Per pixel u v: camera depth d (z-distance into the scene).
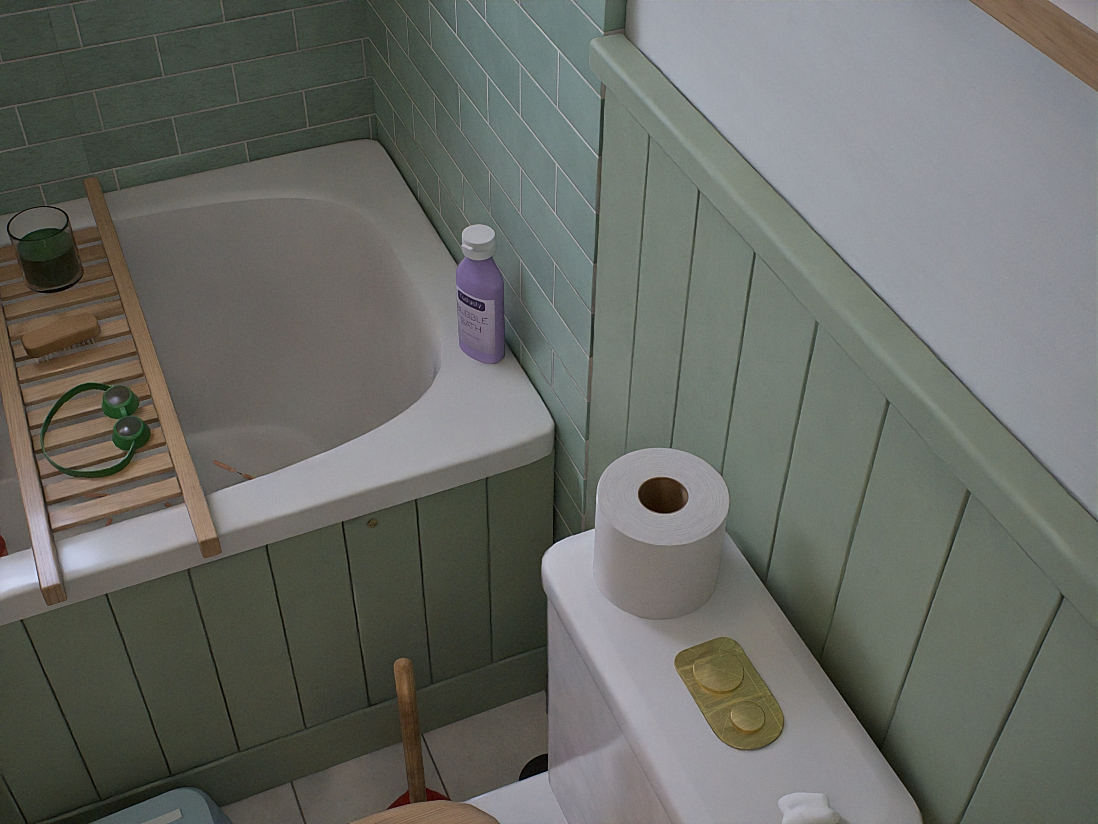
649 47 1.166
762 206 1.004
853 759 1.029
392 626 1.764
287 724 1.812
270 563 1.590
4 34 1.770
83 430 1.597
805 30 0.929
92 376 1.667
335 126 2.070
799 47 0.942
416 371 1.865
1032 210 0.762
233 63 1.931
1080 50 0.670
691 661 1.090
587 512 1.641
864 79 0.880
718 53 1.054
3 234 1.900
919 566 0.948
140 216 1.947
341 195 1.982
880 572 1.003
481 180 1.662
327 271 2.050
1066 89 0.711
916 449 0.910
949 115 0.808
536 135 1.431
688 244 1.158
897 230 0.892
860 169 0.913
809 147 0.967
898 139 0.863
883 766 1.026
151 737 1.709
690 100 1.121
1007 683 0.885
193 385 2.150
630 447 1.435
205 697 1.700
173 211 1.960
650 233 1.228
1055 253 0.754
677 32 1.109
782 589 1.174
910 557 0.956
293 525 1.536
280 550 1.576
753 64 1.008
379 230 1.928
